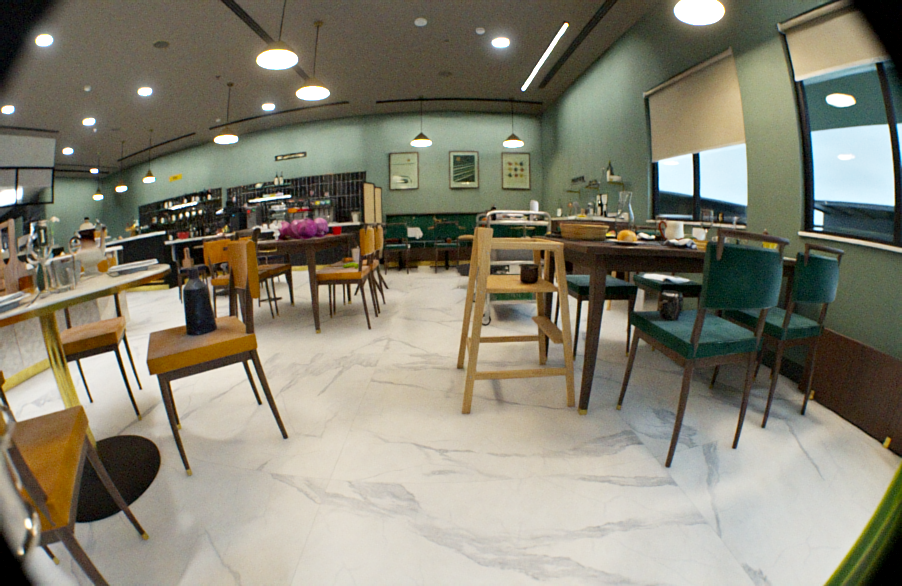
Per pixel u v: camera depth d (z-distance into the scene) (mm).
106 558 449
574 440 1235
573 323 2774
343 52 3559
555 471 1068
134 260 4772
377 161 6600
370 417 1441
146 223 6573
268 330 2663
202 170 6389
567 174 5380
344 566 692
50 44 959
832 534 424
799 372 1335
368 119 6367
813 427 941
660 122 2700
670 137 2591
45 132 2344
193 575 540
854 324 933
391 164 6615
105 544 492
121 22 1424
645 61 2620
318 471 1066
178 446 890
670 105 2477
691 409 1336
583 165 4683
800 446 865
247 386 1662
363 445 1237
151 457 935
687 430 1185
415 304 3515
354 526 836
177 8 1687
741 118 1653
